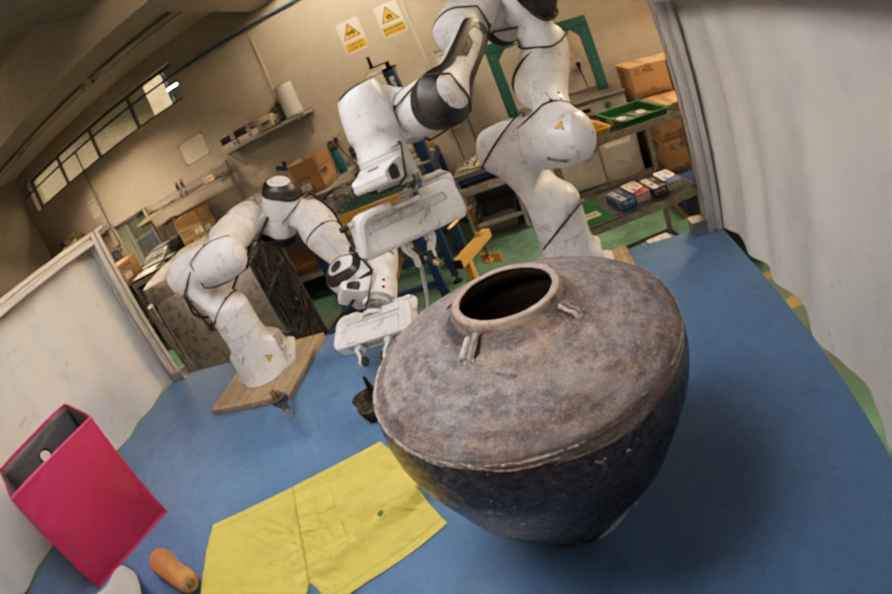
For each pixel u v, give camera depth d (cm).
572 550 56.5
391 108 79.4
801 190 61.9
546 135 86.6
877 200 41.3
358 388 111.0
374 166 78.5
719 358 74.0
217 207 451.5
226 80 392.8
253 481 93.8
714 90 87.9
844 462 45.8
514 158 93.1
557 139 85.7
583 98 326.7
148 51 367.1
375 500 77.8
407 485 78.5
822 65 43.2
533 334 44.6
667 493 57.6
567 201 94.8
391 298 111.1
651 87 319.2
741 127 79.6
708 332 80.5
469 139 401.4
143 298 424.1
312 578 66.2
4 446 89.5
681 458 61.3
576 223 96.7
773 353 68.6
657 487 59.2
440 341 50.4
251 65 385.4
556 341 43.6
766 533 44.9
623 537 54.9
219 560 75.4
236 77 391.1
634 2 331.0
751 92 68.3
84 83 332.2
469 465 39.7
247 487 92.7
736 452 57.4
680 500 55.7
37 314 112.2
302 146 417.0
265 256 264.0
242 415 119.6
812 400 56.9
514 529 45.1
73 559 71.7
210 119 410.8
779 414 58.5
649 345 41.2
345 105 77.0
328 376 120.9
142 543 85.5
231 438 111.7
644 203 206.8
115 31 181.2
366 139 77.7
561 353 42.5
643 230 289.9
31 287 107.5
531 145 89.3
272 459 98.5
